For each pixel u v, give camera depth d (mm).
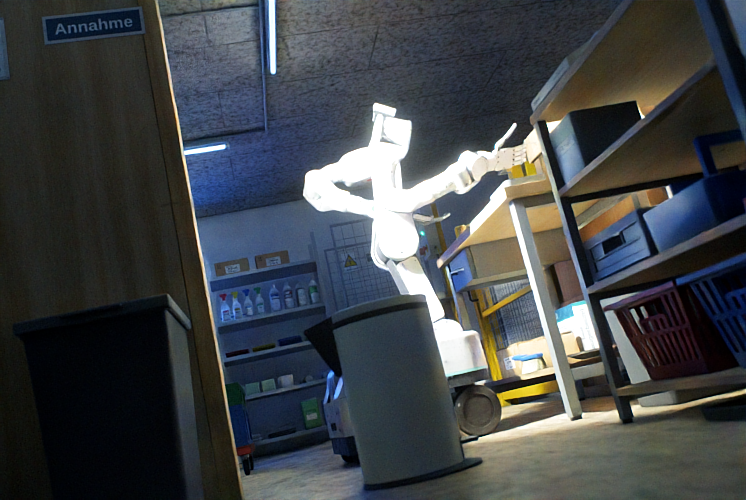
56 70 2271
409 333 1675
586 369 2307
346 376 1707
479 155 2776
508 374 3062
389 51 4493
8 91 2232
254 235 6875
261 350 6003
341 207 3034
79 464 1608
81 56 2294
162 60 2329
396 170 2904
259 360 6588
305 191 3079
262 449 6397
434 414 1643
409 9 4065
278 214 6960
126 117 2264
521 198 2426
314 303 6149
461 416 2502
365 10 3970
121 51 2317
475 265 3017
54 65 2274
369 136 5811
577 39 4945
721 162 1961
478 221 2711
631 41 1602
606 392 3190
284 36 4040
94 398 1640
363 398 1661
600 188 1931
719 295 1409
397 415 1623
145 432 1642
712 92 1364
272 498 2039
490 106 5780
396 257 2755
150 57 2325
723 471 922
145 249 2168
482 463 1670
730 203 1337
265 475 3270
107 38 2321
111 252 2152
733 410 1365
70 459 1607
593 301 1862
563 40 4909
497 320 4458
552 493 1056
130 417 1644
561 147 1886
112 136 2242
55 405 1625
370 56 4500
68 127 2230
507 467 1486
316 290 6179
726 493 797
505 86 5454
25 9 2308
